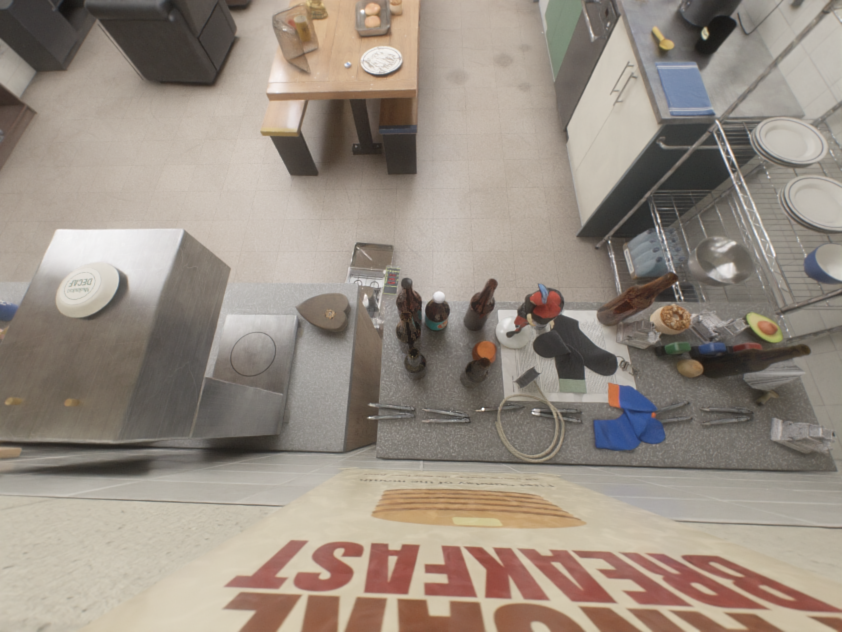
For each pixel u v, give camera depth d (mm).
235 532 256
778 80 1423
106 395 474
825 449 740
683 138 1466
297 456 851
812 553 242
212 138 2729
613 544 245
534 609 154
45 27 2946
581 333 901
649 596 169
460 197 2398
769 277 1484
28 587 166
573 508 353
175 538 240
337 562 201
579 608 156
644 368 864
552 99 2714
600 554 224
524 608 155
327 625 138
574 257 2179
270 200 2467
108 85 3037
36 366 494
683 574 196
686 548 240
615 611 154
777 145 1193
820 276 987
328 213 2399
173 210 2474
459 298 2111
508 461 799
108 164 2676
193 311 602
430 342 916
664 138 1462
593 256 2176
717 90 1418
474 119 2672
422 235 2295
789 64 1411
